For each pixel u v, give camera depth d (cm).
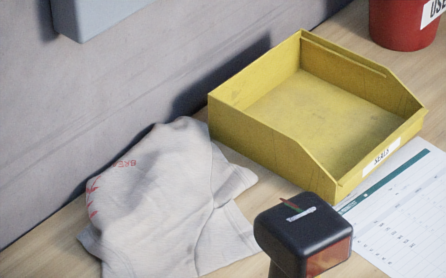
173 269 111.4
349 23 148.0
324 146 126.5
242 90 129.8
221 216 116.6
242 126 122.9
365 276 110.8
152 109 125.5
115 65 115.9
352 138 127.6
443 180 122.3
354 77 132.7
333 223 90.4
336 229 89.8
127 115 122.0
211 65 131.4
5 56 101.6
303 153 117.6
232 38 132.4
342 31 146.4
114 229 112.3
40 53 105.4
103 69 114.6
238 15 131.1
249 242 114.4
